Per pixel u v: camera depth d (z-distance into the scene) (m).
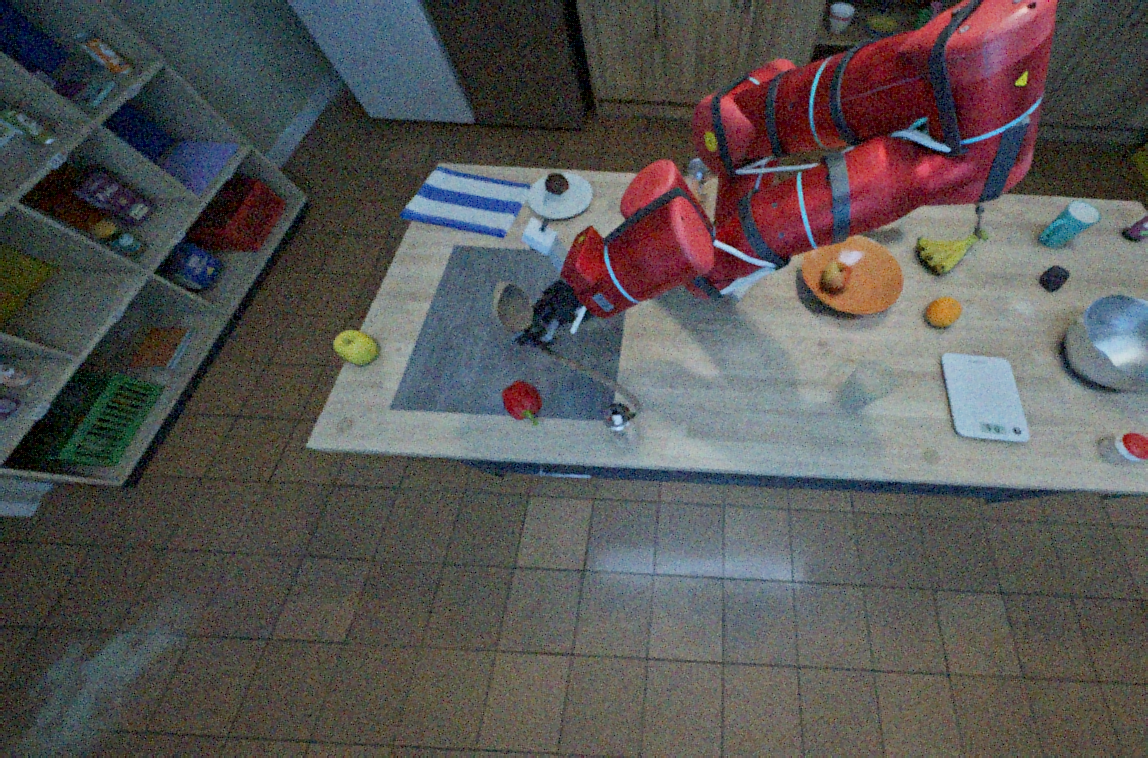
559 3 2.041
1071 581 1.559
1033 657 1.448
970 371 0.890
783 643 1.447
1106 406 0.882
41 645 1.388
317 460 1.685
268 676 1.367
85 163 1.593
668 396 0.865
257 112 2.297
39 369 1.401
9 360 1.412
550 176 1.039
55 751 1.271
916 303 0.989
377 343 0.903
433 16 2.069
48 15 1.469
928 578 1.551
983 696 1.394
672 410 0.851
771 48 2.273
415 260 1.007
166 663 1.375
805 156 2.605
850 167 0.437
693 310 0.963
